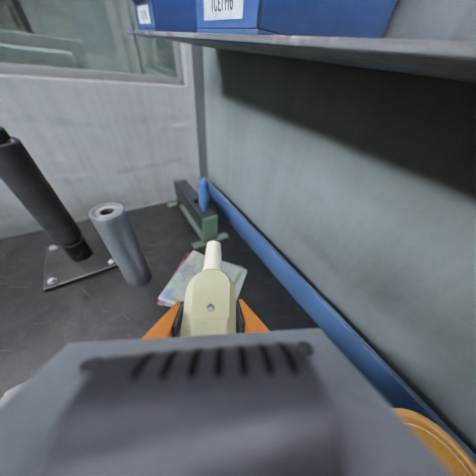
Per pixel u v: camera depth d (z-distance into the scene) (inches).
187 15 10.97
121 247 13.35
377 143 9.53
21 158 11.68
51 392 2.00
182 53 51.11
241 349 2.00
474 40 6.23
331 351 2.86
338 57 5.11
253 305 16.94
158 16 10.38
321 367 2.55
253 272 19.56
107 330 14.17
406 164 8.85
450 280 8.88
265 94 14.47
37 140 45.15
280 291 18.30
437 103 7.46
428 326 10.28
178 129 60.76
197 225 23.58
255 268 19.97
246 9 5.22
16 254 17.91
